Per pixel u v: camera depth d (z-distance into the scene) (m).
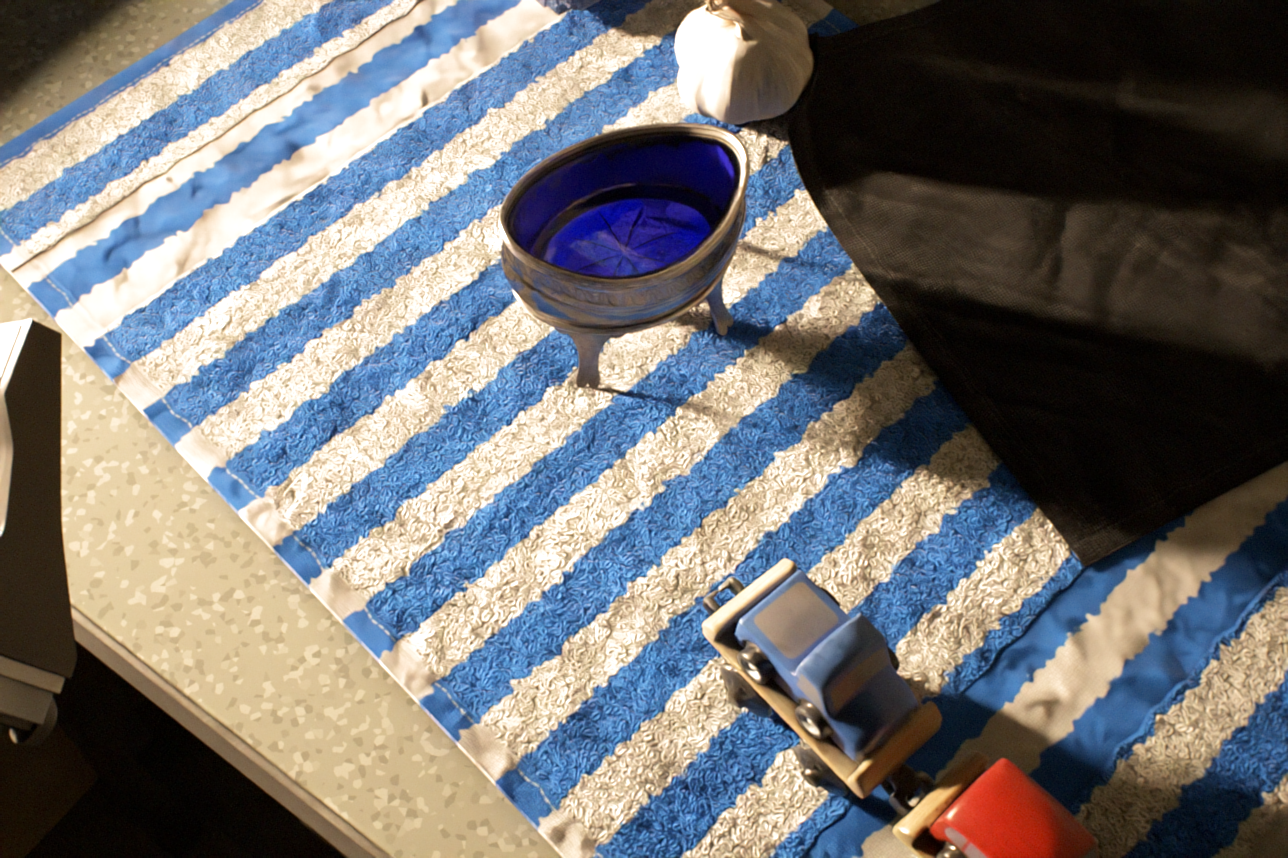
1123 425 0.536
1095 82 0.620
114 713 1.135
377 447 0.538
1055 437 0.534
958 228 0.579
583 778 0.478
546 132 0.607
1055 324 0.557
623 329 0.528
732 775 0.478
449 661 0.498
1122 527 0.517
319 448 0.538
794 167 0.596
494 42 0.631
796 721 0.459
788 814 0.472
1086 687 0.490
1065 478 0.526
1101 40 0.631
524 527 0.521
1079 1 0.642
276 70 0.625
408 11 0.640
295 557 0.517
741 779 0.477
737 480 0.529
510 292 0.569
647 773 0.479
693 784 0.477
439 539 0.520
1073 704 0.488
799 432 0.538
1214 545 0.514
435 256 0.578
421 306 0.567
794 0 0.640
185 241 0.583
